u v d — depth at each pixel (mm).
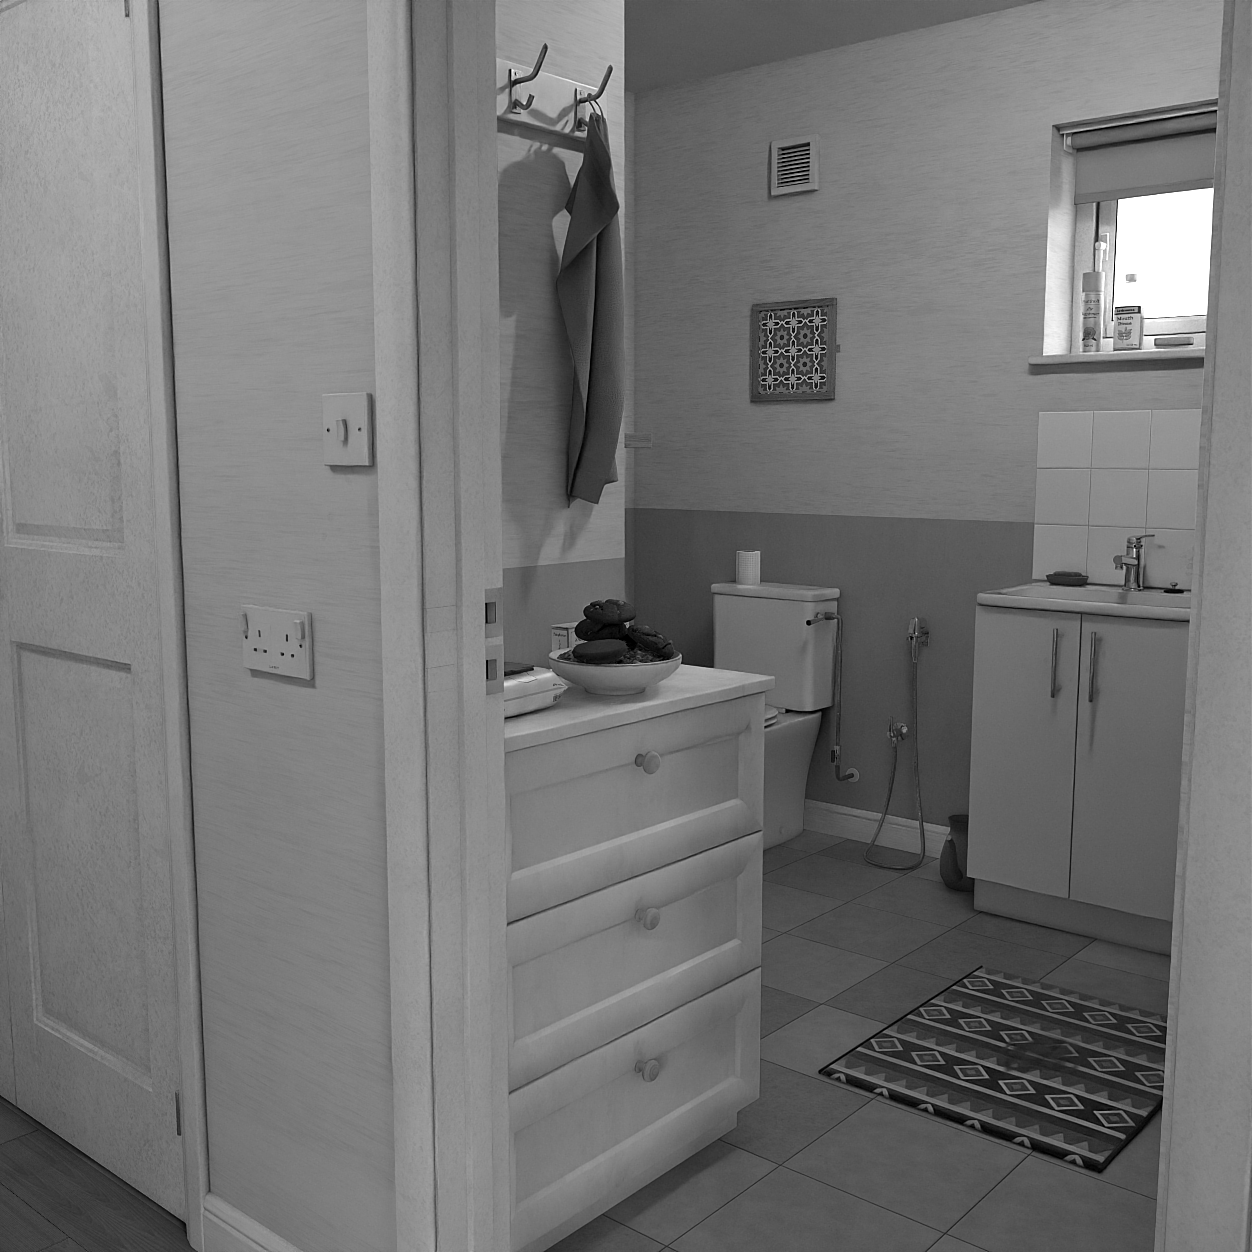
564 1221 2032
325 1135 1778
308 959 1763
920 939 3282
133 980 2092
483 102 1537
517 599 2256
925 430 3844
